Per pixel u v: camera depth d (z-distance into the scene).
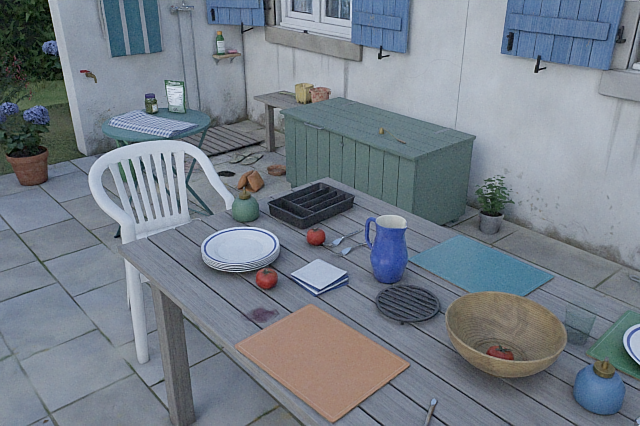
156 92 5.085
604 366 1.282
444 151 3.393
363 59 4.366
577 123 3.260
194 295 1.701
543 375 1.401
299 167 4.091
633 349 1.455
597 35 2.956
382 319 1.598
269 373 1.394
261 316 1.608
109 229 3.679
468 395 1.341
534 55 3.251
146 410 2.296
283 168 4.606
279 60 5.148
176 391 2.124
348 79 4.550
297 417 2.264
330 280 1.735
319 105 4.146
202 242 1.990
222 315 1.613
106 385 2.427
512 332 1.498
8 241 3.536
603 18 2.928
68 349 2.629
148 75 4.987
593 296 1.704
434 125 3.723
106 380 2.448
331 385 1.357
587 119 3.211
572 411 1.298
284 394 1.342
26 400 2.349
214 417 2.262
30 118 4.095
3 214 3.869
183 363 2.102
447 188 3.542
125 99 4.923
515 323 1.505
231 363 2.542
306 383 1.362
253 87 5.577
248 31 5.377
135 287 2.428
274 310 1.634
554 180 3.464
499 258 1.886
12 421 2.250
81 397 2.367
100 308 2.911
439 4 3.722
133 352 2.608
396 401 1.320
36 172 4.264
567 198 3.434
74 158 4.818
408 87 4.110
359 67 4.421
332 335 1.524
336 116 3.900
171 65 5.095
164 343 2.041
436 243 1.988
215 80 5.430
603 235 3.334
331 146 3.757
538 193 3.569
